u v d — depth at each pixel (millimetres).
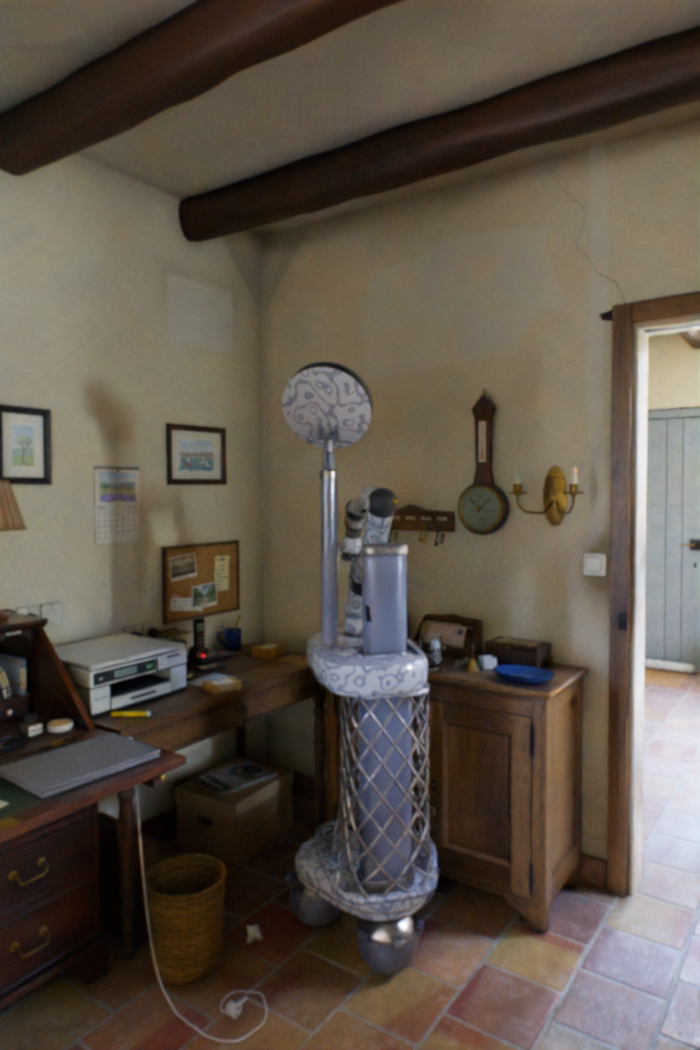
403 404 3052
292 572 3432
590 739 2646
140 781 1807
